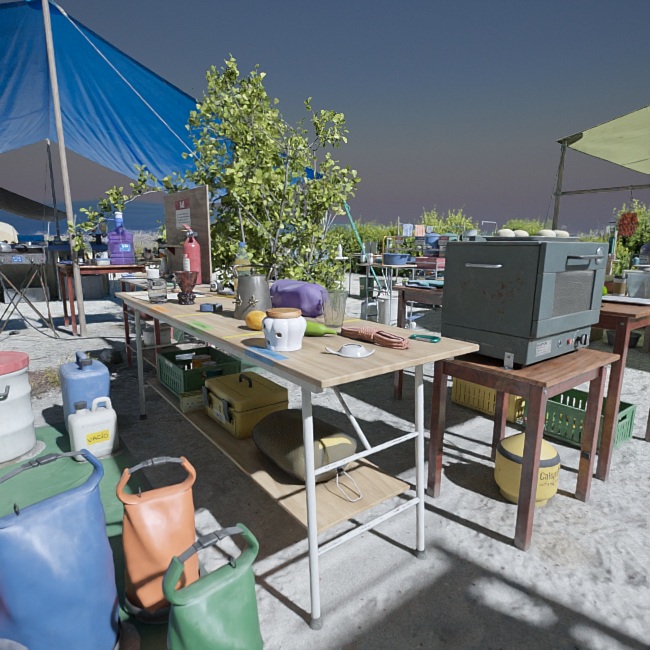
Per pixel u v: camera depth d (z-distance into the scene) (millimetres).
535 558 1388
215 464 1951
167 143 5940
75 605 916
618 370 1750
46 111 6071
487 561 1372
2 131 5792
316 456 1328
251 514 1594
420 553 1371
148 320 2916
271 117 3169
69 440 2171
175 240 3299
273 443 1422
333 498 1289
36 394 2824
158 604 1130
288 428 1455
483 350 1471
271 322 1093
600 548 1439
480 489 1773
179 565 797
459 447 2138
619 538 1489
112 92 5099
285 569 1328
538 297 1301
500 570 1335
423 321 5644
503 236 1475
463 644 1088
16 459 1975
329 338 1267
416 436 1328
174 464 1948
